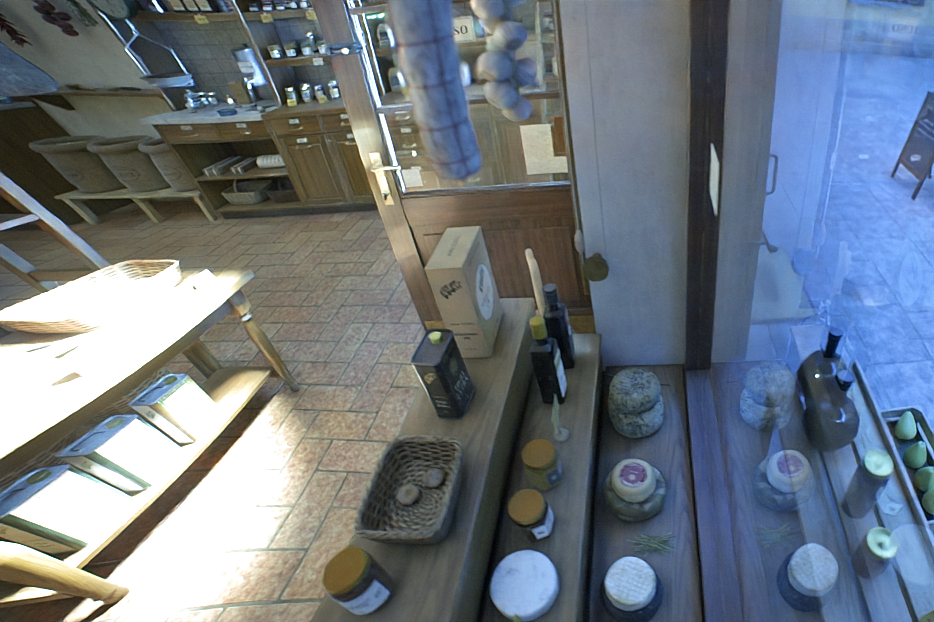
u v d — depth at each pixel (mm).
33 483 1231
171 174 3241
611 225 1180
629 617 818
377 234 3238
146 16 2754
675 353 1445
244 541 1446
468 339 1063
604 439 1234
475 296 1026
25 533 1211
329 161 3223
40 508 1218
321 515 1531
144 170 3267
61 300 1470
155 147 3117
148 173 3287
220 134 3034
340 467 1699
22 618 1308
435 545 720
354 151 3200
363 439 1820
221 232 3299
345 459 1731
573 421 1118
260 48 2918
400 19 371
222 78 3216
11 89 1168
